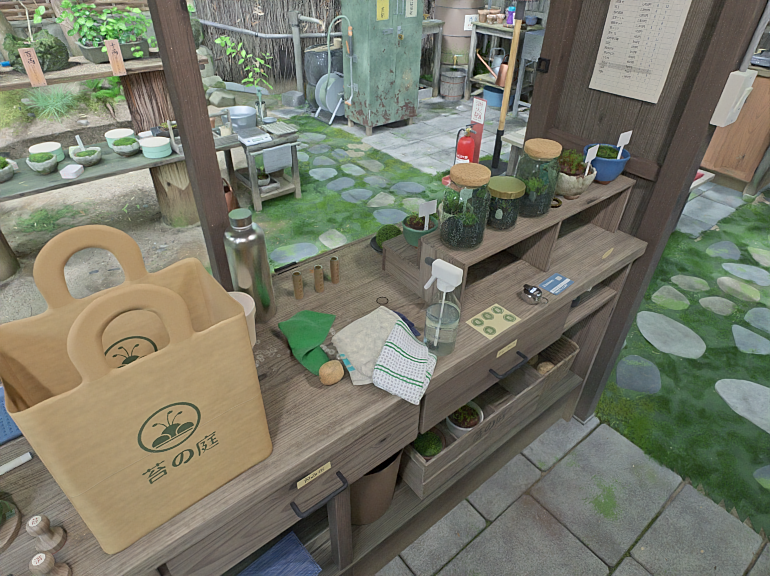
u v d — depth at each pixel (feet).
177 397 2.083
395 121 15.762
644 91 4.387
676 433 6.179
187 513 2.454
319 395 3.080
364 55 13.286
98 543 2.329
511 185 3.526
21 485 2.558
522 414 5.193
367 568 4.577
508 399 5.506
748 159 11.434
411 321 3.668
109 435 1.945
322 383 3.161
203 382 2.140
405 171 12.584
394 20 13.101
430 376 3.164
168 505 2.363
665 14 4.050
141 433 2.046
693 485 5.625
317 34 16.942
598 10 4.457
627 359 7.232
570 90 4.950
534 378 5.174
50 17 14.251
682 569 4.880
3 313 7.837
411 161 13.131
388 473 3.924
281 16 16.677
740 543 5.097
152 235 9.844
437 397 3.417
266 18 16.554
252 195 10.562
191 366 2.054
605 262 4.361
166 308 1.844
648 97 4.371
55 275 2.044
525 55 15.077
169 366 1.979
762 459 5.907
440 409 3.543
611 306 5.137
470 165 3.276
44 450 1.783
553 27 4.677
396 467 4.039
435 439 4.745
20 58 10.878
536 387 5.054
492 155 13.559
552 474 5.701
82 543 2.328
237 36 16.773
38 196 11.121
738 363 7.204
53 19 14.143
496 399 5.503
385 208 10.934
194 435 2.256
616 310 5.274
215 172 3.163
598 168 4.239
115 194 11.332
